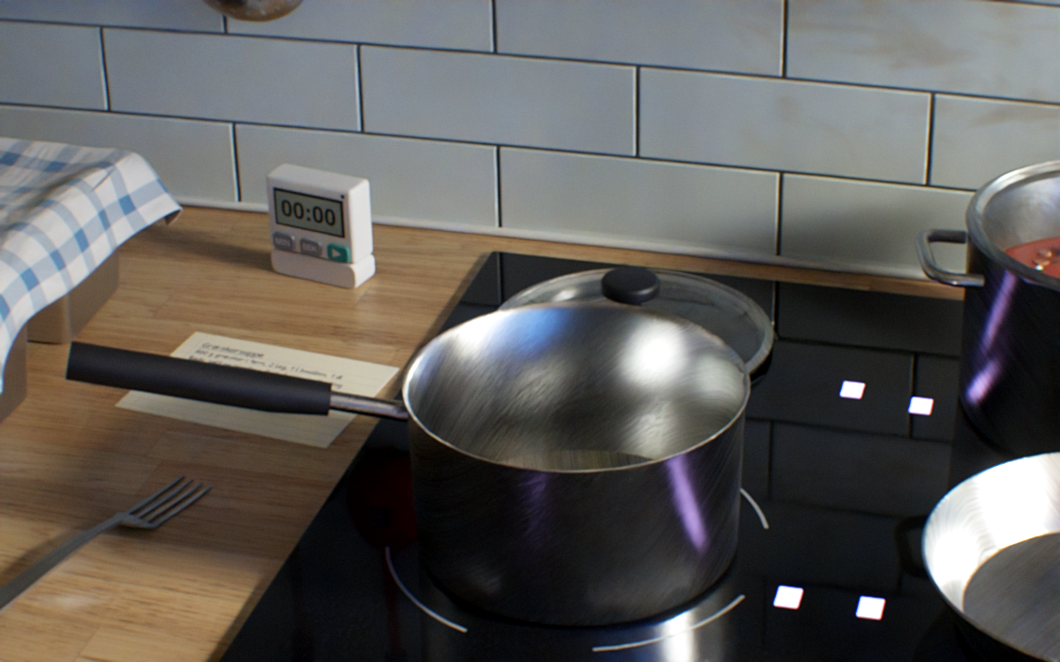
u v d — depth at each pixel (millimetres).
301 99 1564
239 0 1514
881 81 1441
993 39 1406
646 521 1113
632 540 1116
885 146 1462
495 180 1554
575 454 1285
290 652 1126
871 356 1393
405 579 1183
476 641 1132
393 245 1561
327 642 1133
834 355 1395
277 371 1400
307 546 1213
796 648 1121
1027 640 1112
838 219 1496
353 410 1161
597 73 1494
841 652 1116
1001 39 1404
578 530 1108
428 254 1547
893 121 1452
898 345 1406
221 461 1304
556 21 1484
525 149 1538
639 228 1541
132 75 1593
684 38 1464
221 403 1150
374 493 1261
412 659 1119
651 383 1257
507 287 1488
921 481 1260
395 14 1513
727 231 1523
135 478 1288
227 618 1162
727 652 1119
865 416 1327
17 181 1439
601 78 1495
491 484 1107
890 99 1445
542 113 1519
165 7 1559
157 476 1290
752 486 1260
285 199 1491
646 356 1250
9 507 1261
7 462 1306
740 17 1447
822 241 1507
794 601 1157
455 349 1227
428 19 1508
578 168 1531
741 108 1477
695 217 1525
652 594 1138
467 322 1230
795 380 1368
